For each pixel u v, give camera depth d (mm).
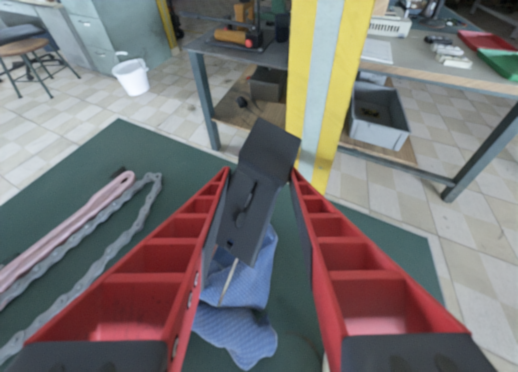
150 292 60
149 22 2083
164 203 367
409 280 62
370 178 1159
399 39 988
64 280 283
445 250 884
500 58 811
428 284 276
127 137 495
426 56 837
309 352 231
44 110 1670
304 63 365
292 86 401
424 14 1122
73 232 324
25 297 270
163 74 2124
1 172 1211
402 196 1075
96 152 459
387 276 63
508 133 764
